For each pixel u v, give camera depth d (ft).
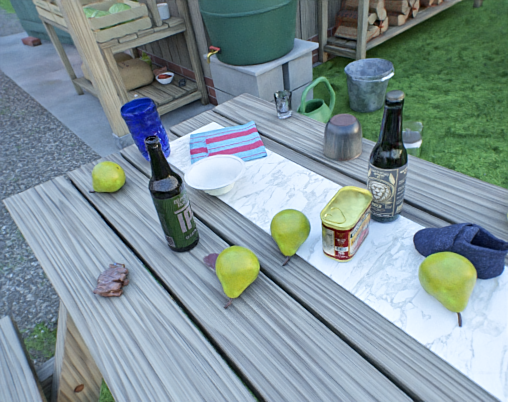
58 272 2.402
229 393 1.697
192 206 2.730
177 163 3.179
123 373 1.837
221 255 2.022
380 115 8.348
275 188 2.750
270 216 2.525
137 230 2.607
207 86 9.640
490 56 9.698
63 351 2.960
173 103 9.332
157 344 1.925
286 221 2.146
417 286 1.977
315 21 10.459
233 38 7.373
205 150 3.259
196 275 2.231
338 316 1.910
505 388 1.589
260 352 1.819
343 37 10.526
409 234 2.251
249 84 7.869
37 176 8.215
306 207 2.548
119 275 2.207
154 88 9.954
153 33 8.403
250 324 1.938
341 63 10.792
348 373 1.697
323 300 1.990
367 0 9.245
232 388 1.711
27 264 6.202
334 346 1.796
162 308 2.085
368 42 10.189
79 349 3.040
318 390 1.659
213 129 3.551
